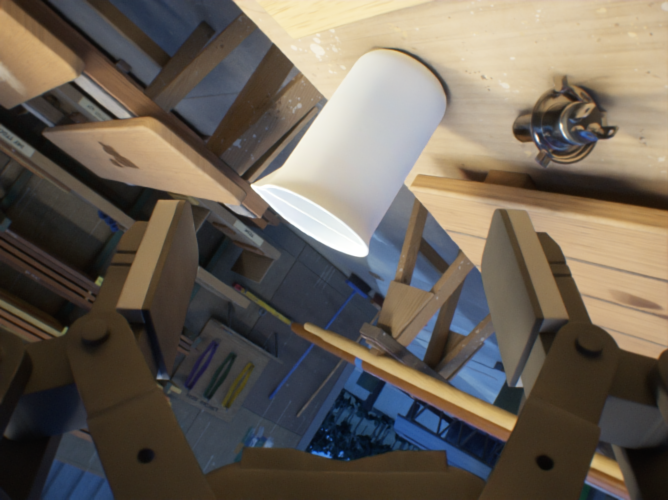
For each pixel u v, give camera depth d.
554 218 0.355
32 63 0.929
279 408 4.939
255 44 2.117
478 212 0.414
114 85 0.973
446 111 0.390
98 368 0.092
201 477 0.073
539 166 0.384
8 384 0.089
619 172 0.335
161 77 2.007
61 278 3.416
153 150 1.016
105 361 0.093
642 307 0.391
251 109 1.270
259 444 4.879
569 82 0.292
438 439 11.135
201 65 1.800
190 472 0.074
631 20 0.232
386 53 0.352
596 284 0.405
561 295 0.114
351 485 0.079
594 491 8.407
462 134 0.405
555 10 0.253
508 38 0.289
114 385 0.090
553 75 0.295
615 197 0.361
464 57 0.325
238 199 1.014
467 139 0.407
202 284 3.815
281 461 0.083
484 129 0.383
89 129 1.224
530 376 0.110
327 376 5.202
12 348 0.094
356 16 0.282
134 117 1.009
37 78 1.021
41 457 0.099
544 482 0.073
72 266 3.456
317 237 0.392
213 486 0.079
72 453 3.886
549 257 0.123
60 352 0.100
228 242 4.282
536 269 0.114
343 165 0.329
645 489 0.097
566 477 0.074
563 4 0.247
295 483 0.079
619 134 0.305
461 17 0.295
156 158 1.067
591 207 0.333
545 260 0.116
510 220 0.126
